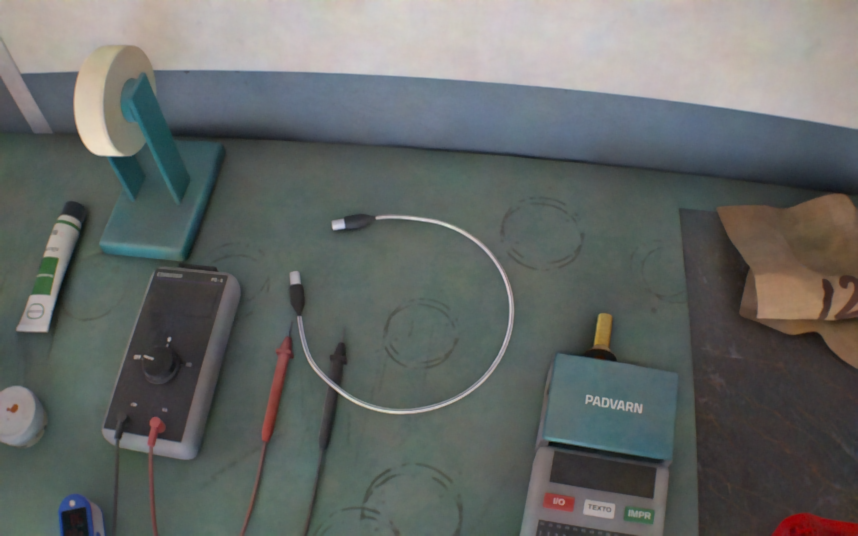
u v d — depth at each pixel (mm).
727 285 652
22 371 618
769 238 646
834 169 690
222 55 673
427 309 648
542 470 524
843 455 551
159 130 626
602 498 509
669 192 717
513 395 600
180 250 666
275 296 659
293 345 631
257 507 550
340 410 596
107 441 581
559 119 697
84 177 751
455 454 573
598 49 614
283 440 582
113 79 554
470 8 595
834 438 561
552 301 649
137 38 660
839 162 679
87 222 715
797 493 536
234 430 587
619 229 692
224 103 732
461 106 699
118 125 574
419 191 723
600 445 527
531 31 608
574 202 711
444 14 604
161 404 562
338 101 713
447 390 604
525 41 619
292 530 540
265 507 550
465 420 589
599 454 532
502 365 616
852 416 571
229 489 558
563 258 675
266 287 665
